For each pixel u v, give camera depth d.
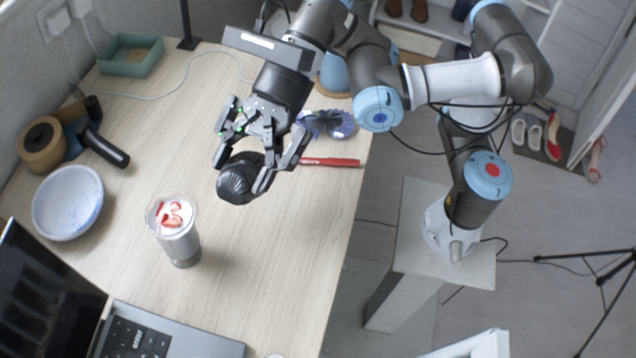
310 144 0.745
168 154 0.707
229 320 0.552
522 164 1.766
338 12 0.499
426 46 1.816
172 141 0.724
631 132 2.072
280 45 0.434
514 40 0.456
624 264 1.093
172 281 0.575
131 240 0.605
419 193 0.827
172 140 0.726
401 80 0.473
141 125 0.742
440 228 0.728
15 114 0.633
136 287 0.562
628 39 1.484
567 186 1.721
